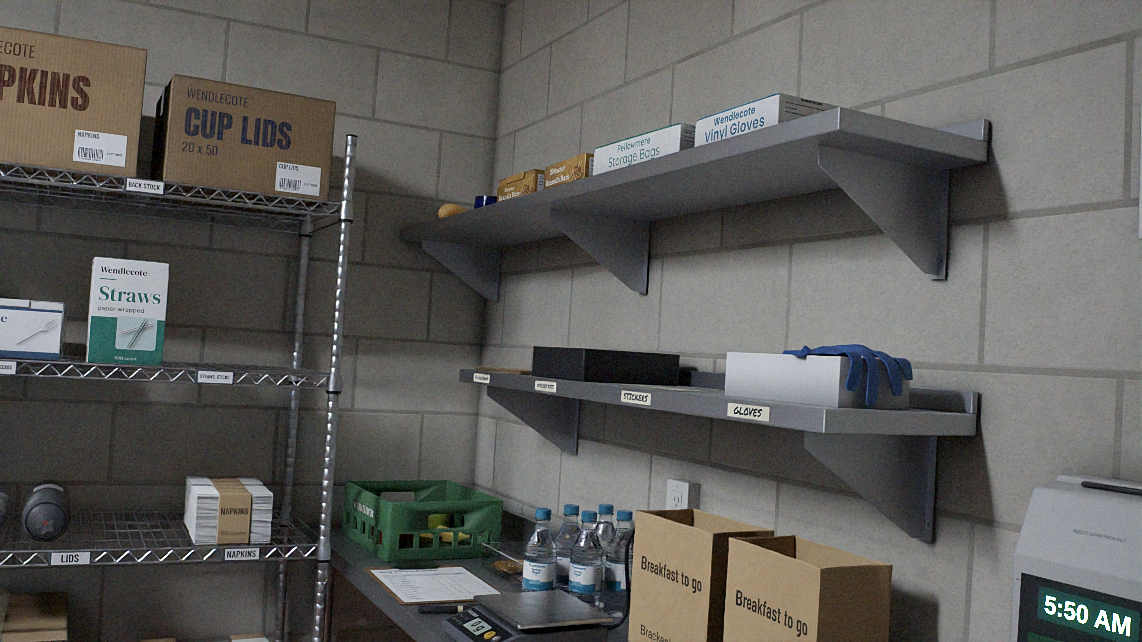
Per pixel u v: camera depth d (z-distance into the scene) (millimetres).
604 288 2246
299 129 2212
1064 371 1193
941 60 1403
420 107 2790
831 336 1570
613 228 2053
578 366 1787
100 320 2000
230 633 2538
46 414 2343
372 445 2720
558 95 2536
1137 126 1128
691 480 1886
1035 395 1228
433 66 2809
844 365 1236
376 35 2731
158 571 2458
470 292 2858
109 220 2412
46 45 1959
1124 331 1126
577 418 2302
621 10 2268
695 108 1966
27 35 1944
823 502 1558
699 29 1972
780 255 1698
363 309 2711
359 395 2704
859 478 1305
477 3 2873
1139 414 1103
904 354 1429
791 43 1710
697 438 1879
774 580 1352
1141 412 1101
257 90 2166
